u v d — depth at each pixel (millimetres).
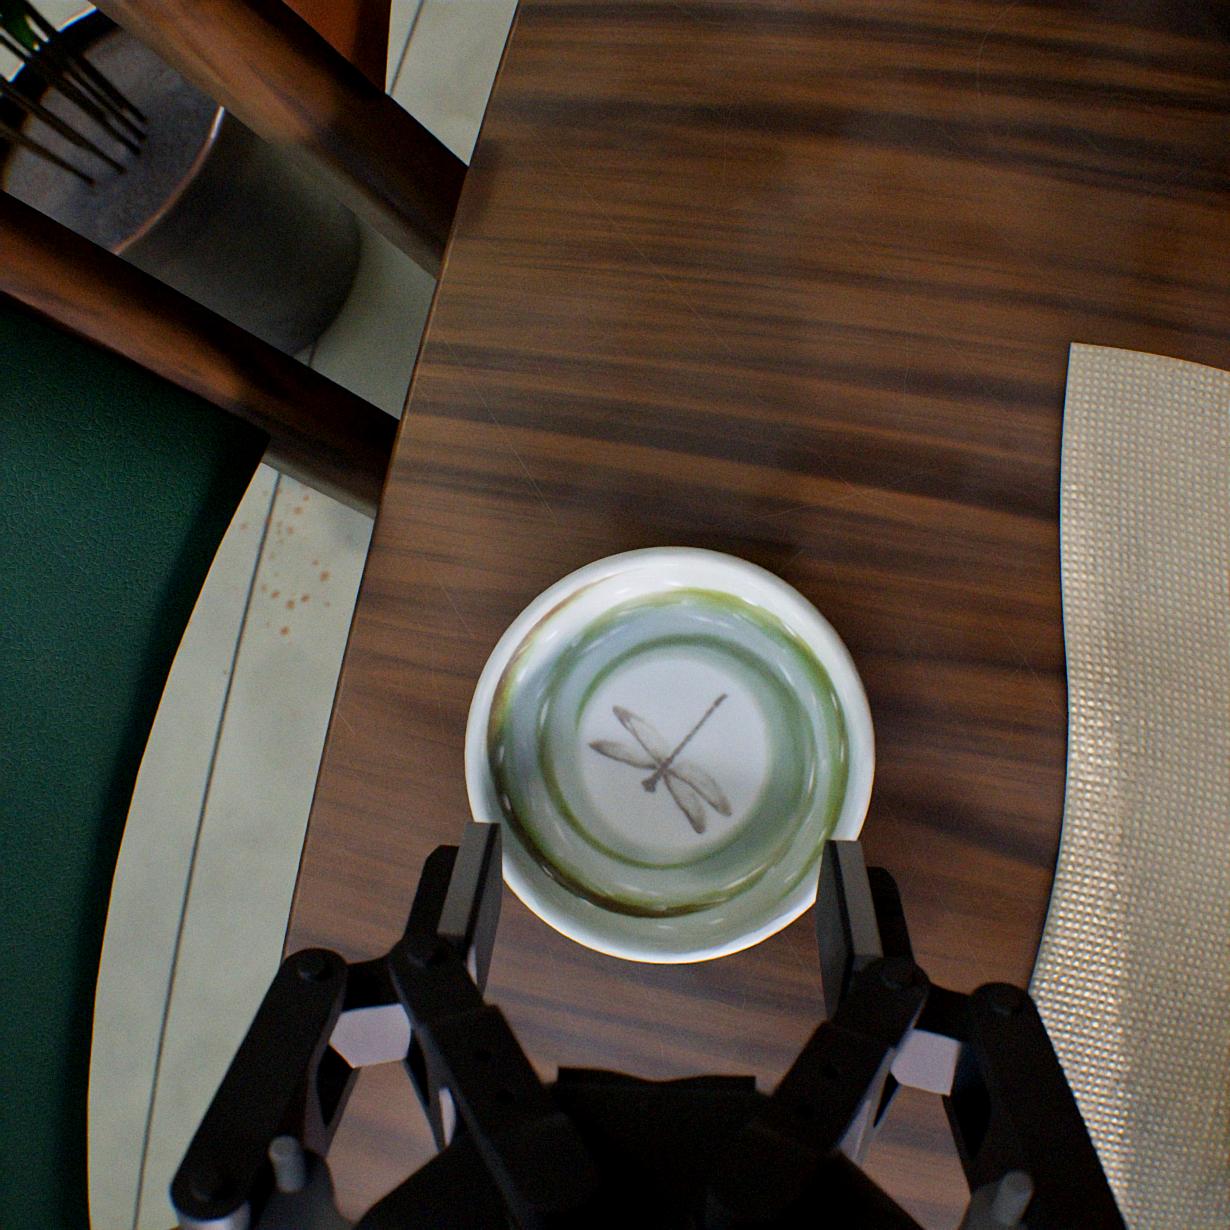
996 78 299
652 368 309
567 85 329
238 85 354
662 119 320
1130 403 277
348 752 313
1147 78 289
